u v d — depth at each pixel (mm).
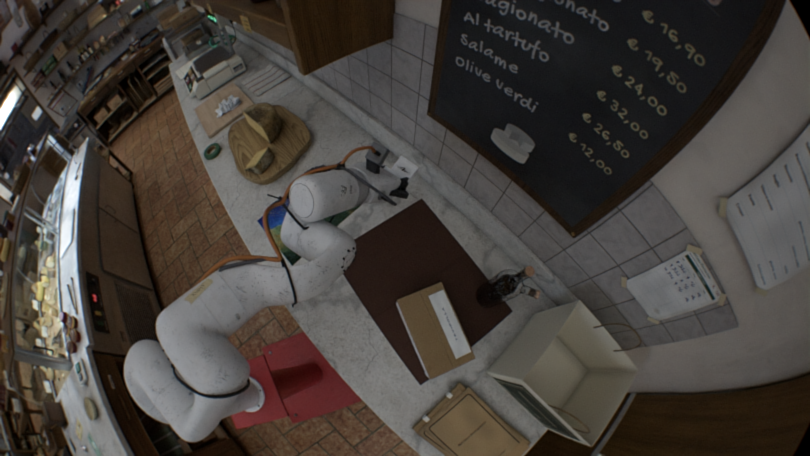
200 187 1917
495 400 583
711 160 171
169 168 2022
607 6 170
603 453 450
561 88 316
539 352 454
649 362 454
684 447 201
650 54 167
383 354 639
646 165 268
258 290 321
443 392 598
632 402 523
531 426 543
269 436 1192
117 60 1755
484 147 548
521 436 518
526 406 526
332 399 1313
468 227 788
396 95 681
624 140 280
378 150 500
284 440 1190
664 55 151
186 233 1736
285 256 743
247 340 1444
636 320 444
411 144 799
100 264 944
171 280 1572
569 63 277
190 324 241
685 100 160
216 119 981
